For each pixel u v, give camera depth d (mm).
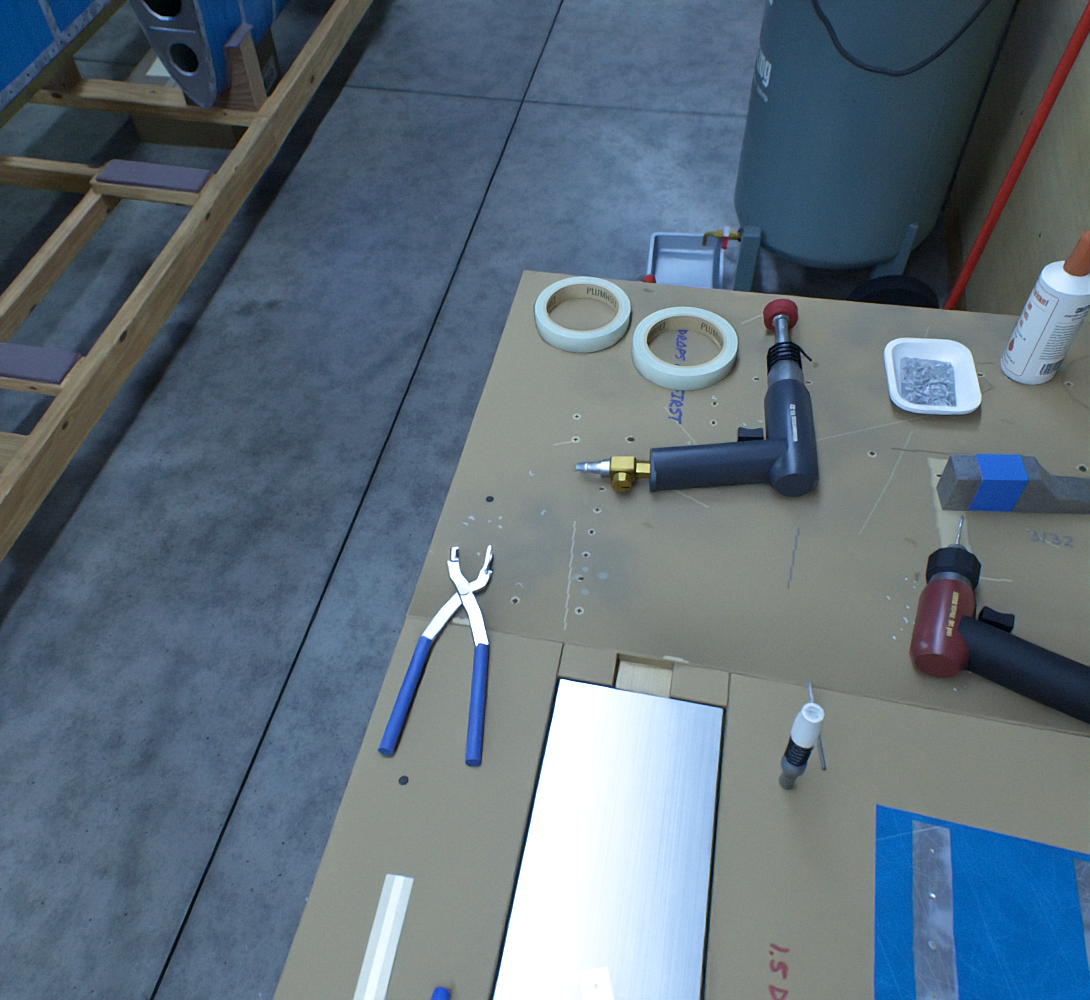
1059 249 1696
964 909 662
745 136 2178
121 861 1626
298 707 1785
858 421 942
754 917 663
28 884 1611
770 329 1018
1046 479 847
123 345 2065
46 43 1872
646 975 643
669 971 644
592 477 912
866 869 680
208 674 1837
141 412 2282
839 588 824
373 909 676
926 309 1038
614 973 645
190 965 1521
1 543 1791
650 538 864
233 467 2163
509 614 820
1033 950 646
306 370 2353
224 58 2509
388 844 703
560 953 653
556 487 906
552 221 2691
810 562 841
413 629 814
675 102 3039
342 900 680
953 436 925
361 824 713
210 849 1630
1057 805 704
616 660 789
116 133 3044
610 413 964
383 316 2469
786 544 854
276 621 1904
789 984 638
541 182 2808
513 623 814
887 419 942
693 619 810
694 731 747
